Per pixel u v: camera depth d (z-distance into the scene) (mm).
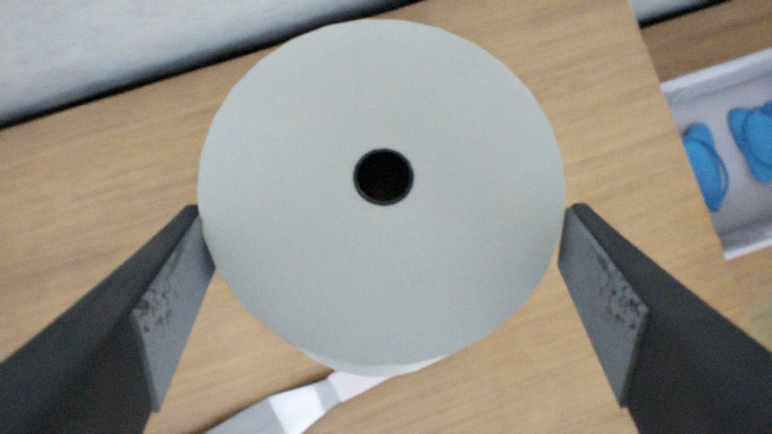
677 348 82
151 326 93
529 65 449
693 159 711
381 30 135
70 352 78
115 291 92
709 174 707
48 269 425
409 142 127
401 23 136
